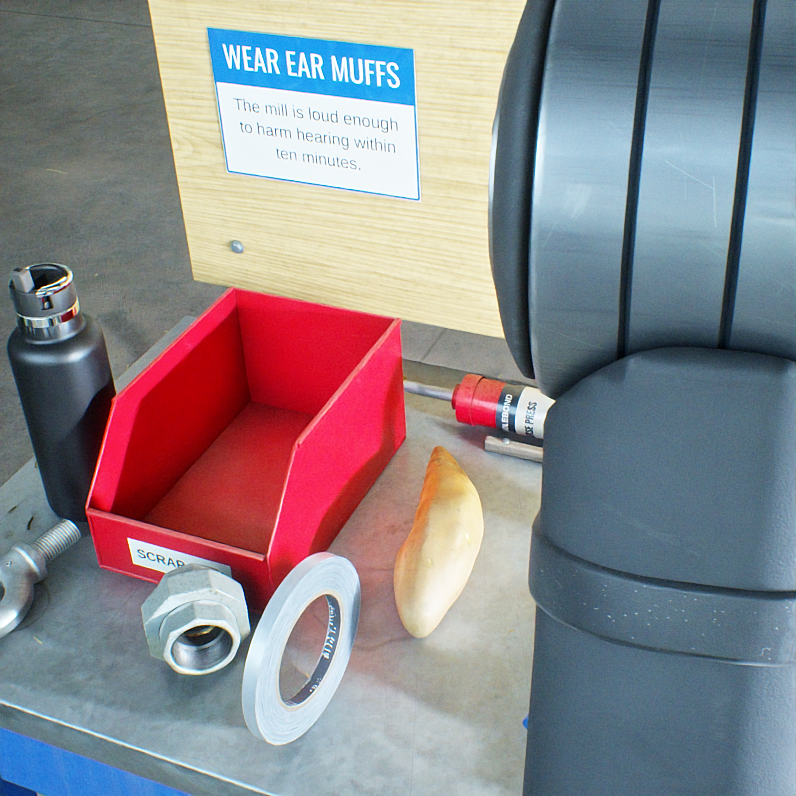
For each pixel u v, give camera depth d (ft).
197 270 4.180
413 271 3.827
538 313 0.810
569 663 0.880
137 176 12.001
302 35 3.537
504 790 2.628
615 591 0.835
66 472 3.279
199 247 4.121
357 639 3.004
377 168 3.672
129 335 9.606
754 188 0.741
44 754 3.246
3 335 9.686
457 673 2.901
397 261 3.831
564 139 0.763
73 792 3.294
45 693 2.905
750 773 0.846
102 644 3.026
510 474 3.499
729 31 0.754
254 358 3.717
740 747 0.842
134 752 2.774
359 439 3.328
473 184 3.577
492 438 3.574
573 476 0.853
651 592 0.825
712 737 0.843
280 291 4.084
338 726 2.788
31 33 15.657
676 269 0.767
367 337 3.498
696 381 0.789
